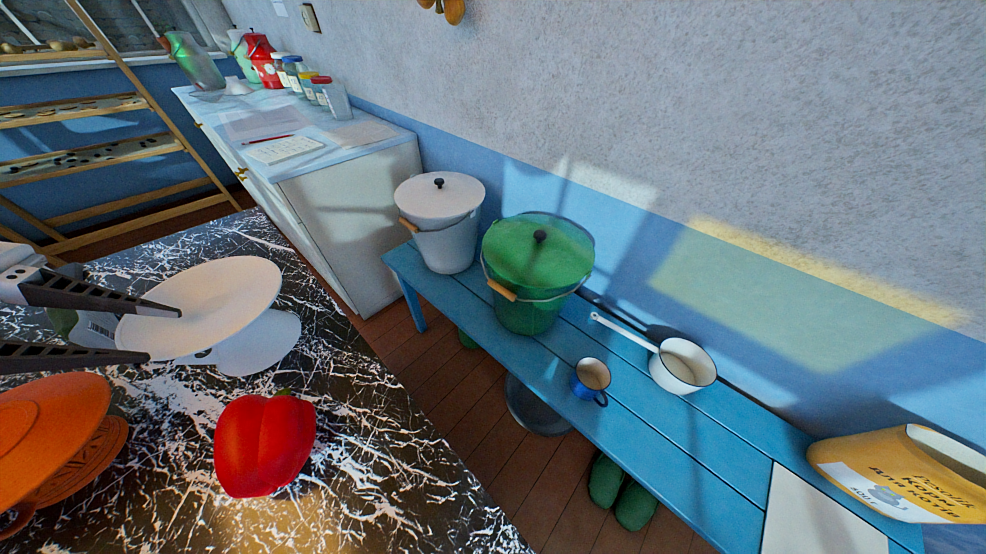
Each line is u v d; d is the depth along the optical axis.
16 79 1.386
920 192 0.367
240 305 0.297
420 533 0.241
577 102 0.601
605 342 0.781
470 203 0.766
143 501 0.252
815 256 0.473
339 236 1.056
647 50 0.475
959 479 0.414
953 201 0.353
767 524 0.514
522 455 1.008
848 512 0.529
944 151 0.339
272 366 0.344
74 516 0.243
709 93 0.452
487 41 0.665
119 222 1.870
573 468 0.985
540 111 0.671
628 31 0.479
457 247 0.846
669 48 0.455
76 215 1.664
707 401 0.673
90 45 1.413
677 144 0.520
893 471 0.472
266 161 0.844
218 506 0.250
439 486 0.265
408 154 1.093
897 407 0.511
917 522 0.498
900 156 0.362
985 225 0.347
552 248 0.625
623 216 0.674
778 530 0.508
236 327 0.273
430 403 1.128
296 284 0.440
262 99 1.335
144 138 1.691
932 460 0.427
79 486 0.255
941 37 0.303
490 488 0.939
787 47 0.375
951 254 0.377
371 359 0.354
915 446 0.439
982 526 0.523
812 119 0.395
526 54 0.619
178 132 1.564
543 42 0.581
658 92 0.497
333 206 0.978
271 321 0.347
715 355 0.712
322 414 0.307
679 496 0.542
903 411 0.508
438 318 1.423
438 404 1.126
